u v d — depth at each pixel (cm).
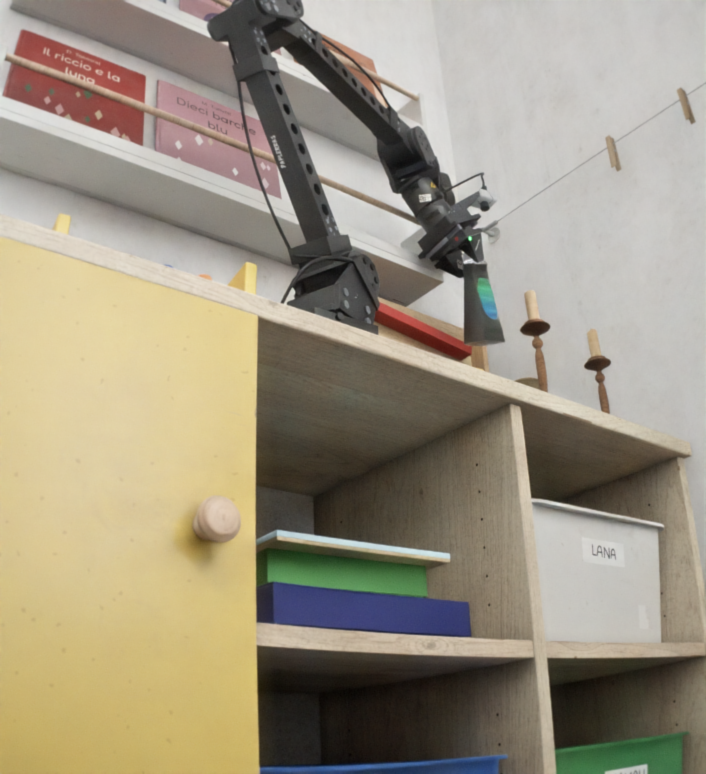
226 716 56.6
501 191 163.2
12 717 47.2
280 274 134.6
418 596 83.5
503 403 92.8
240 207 121.4
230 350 68.9
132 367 62.4
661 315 125.7
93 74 121.8
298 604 71.2
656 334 125.8
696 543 107.9
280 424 95.3
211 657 57.7
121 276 64.6
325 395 88.7
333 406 91.4
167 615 56.9
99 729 50.5
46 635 50.8
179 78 136.2
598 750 85.9
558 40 158.9
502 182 163.6
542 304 147.4
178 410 63.7
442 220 133.2
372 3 183.7
